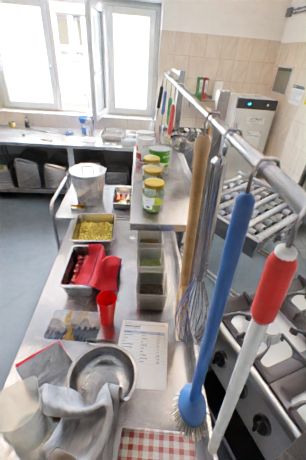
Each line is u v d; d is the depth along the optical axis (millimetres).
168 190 1114
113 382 985
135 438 843
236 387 432
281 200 2639
